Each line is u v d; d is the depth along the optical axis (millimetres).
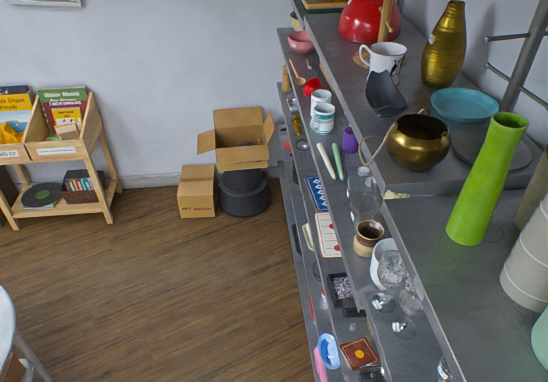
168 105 3038
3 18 2573
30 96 2823
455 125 929
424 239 714
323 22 1465
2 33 2628
